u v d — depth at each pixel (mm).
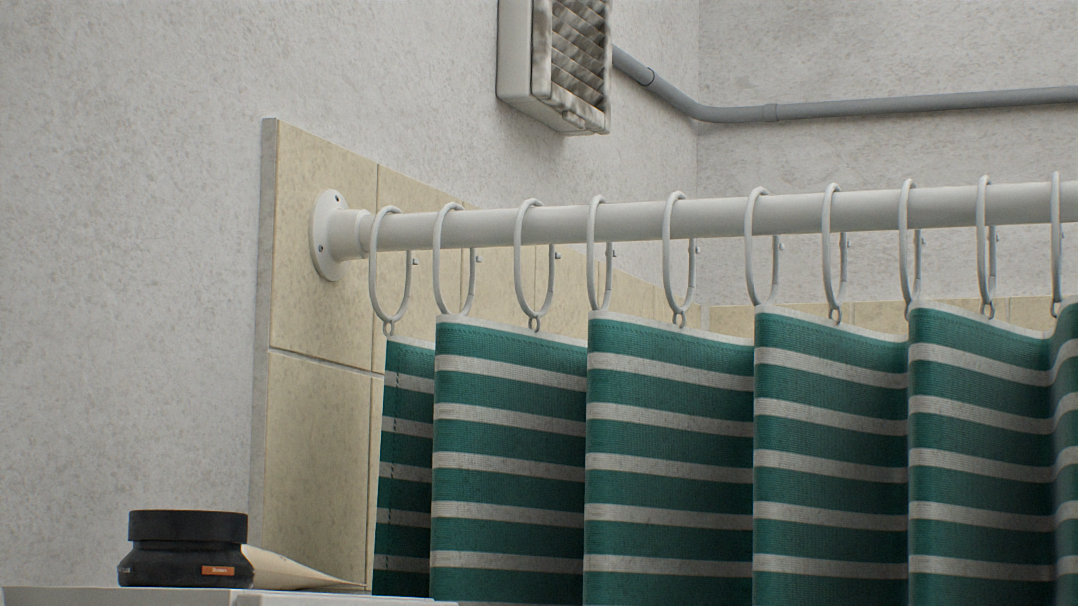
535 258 1924
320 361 1559
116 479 1338
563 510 1528
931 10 2307
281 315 1505
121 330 1348
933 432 1336
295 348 1522
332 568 1562
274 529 1488
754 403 1377
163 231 1395
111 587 1201
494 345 1477
